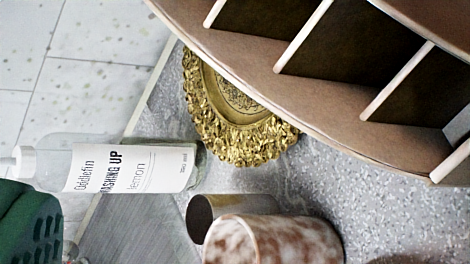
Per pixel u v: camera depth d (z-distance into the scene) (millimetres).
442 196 465
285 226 534
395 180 504
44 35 729
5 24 700
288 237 526
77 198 975
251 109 661
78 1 708
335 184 563
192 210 630
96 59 782
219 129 696
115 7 731
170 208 797
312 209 588
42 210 81
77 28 737
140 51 794
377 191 521
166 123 812
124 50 785
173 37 789
